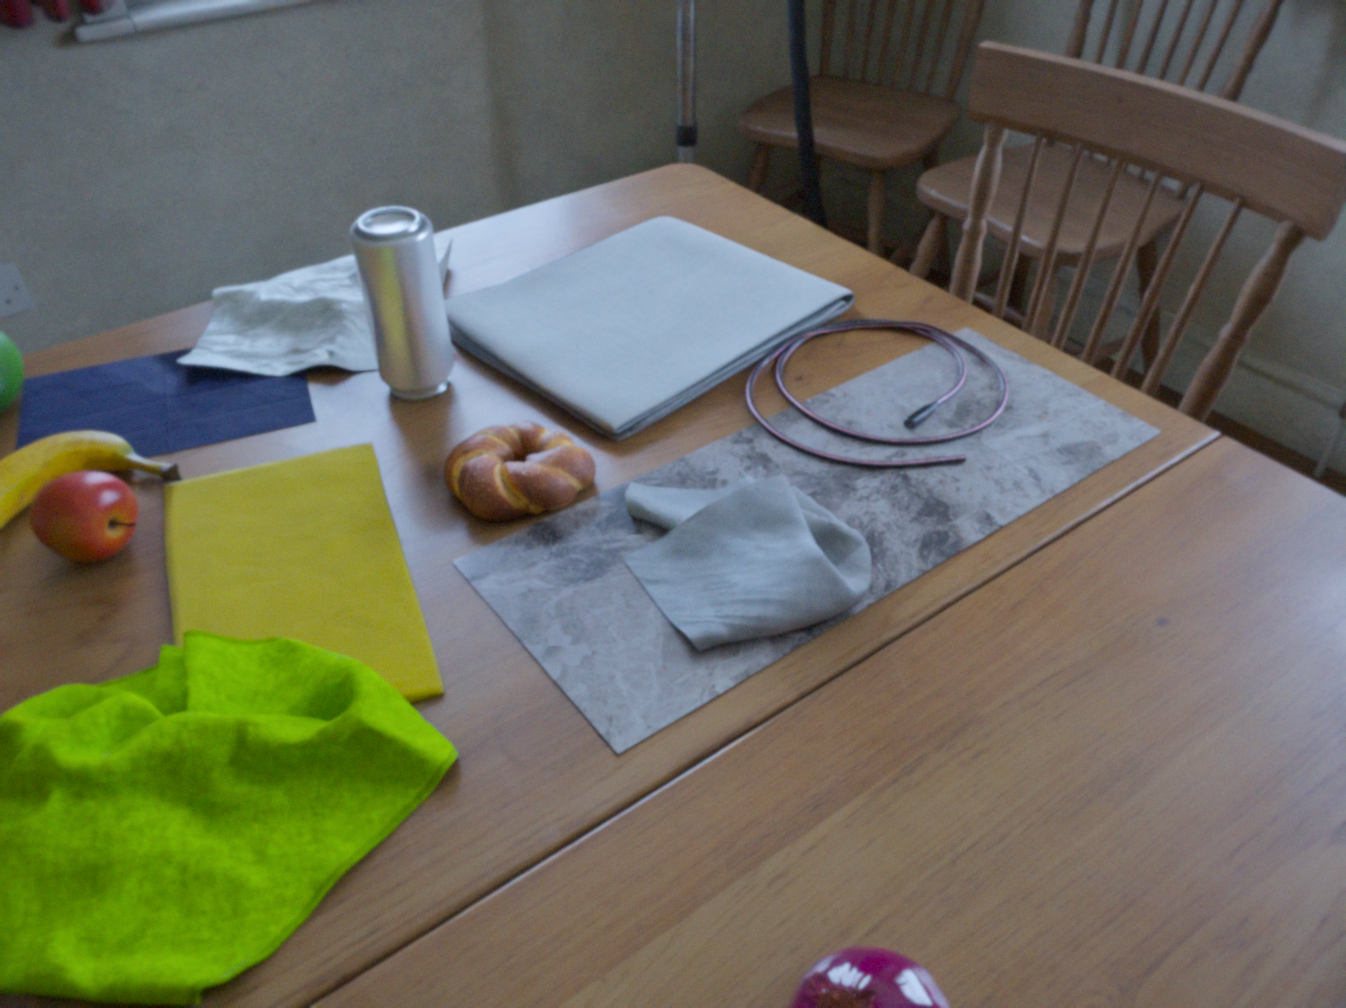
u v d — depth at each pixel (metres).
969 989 0.545
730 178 2.662
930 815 0.623
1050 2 2.227
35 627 0.740
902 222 2.779
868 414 0.934
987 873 0.595
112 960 0.552
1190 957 0.557
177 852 0.594
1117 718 0.678
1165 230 1.961
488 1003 0.539
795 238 1.200
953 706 0.686
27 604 0.757
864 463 0.872
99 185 1.813
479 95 2.146
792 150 2.741
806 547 0.752
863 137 2.246
